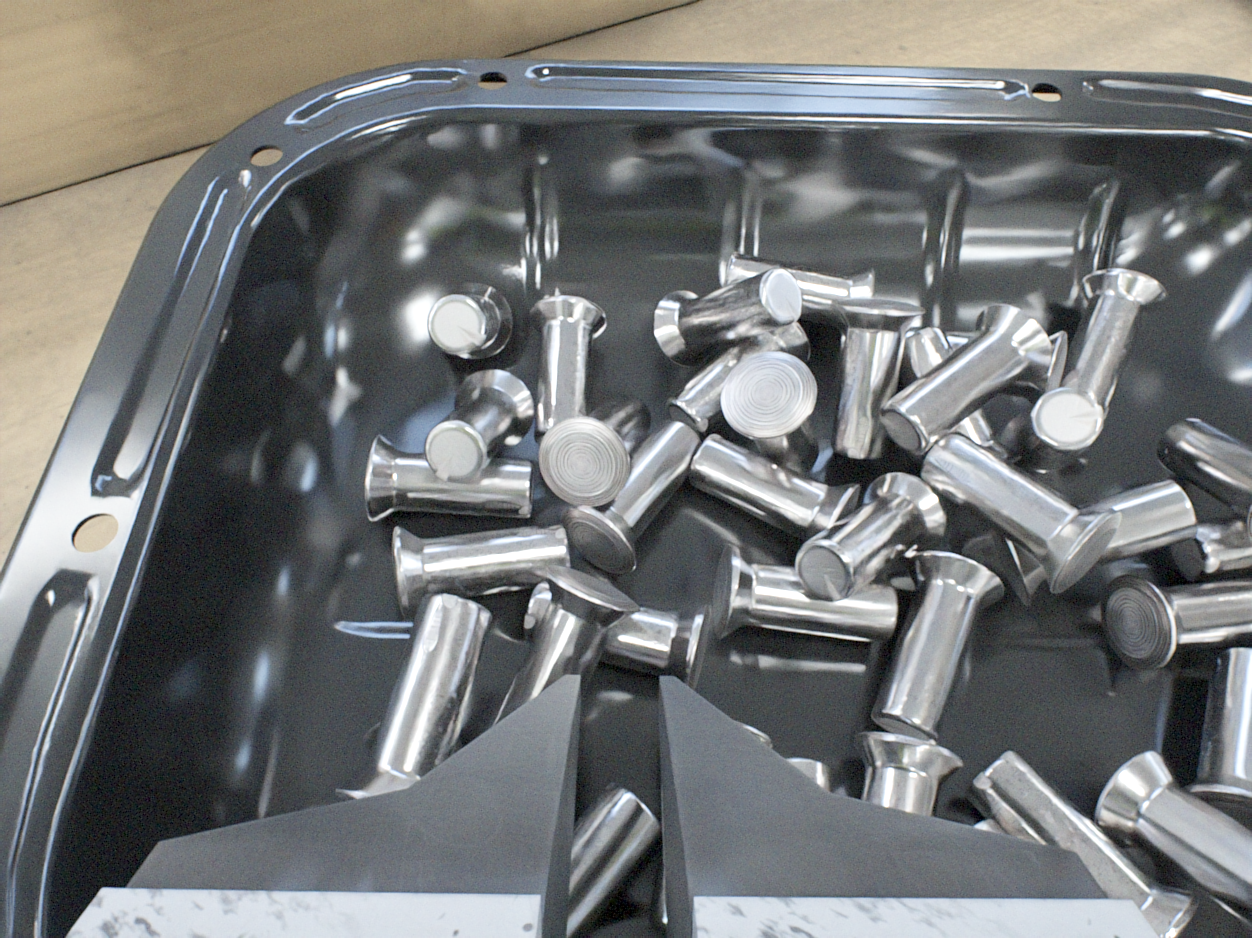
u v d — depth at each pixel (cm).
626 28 28.1
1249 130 18.0
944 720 14.4
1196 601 15.1
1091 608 16.6
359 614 16.5
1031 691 15.6
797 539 17.4
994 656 16.0
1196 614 14.9
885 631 15.3
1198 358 19.1
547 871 7.5
